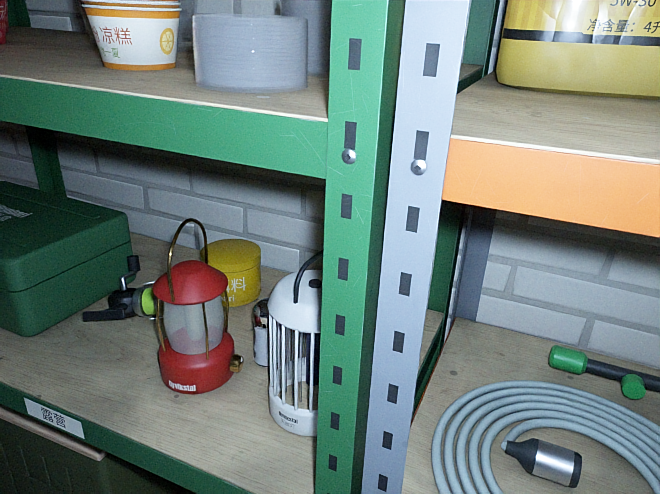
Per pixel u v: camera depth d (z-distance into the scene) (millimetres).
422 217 337
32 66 514
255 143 373
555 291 794
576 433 634
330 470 471
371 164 338
